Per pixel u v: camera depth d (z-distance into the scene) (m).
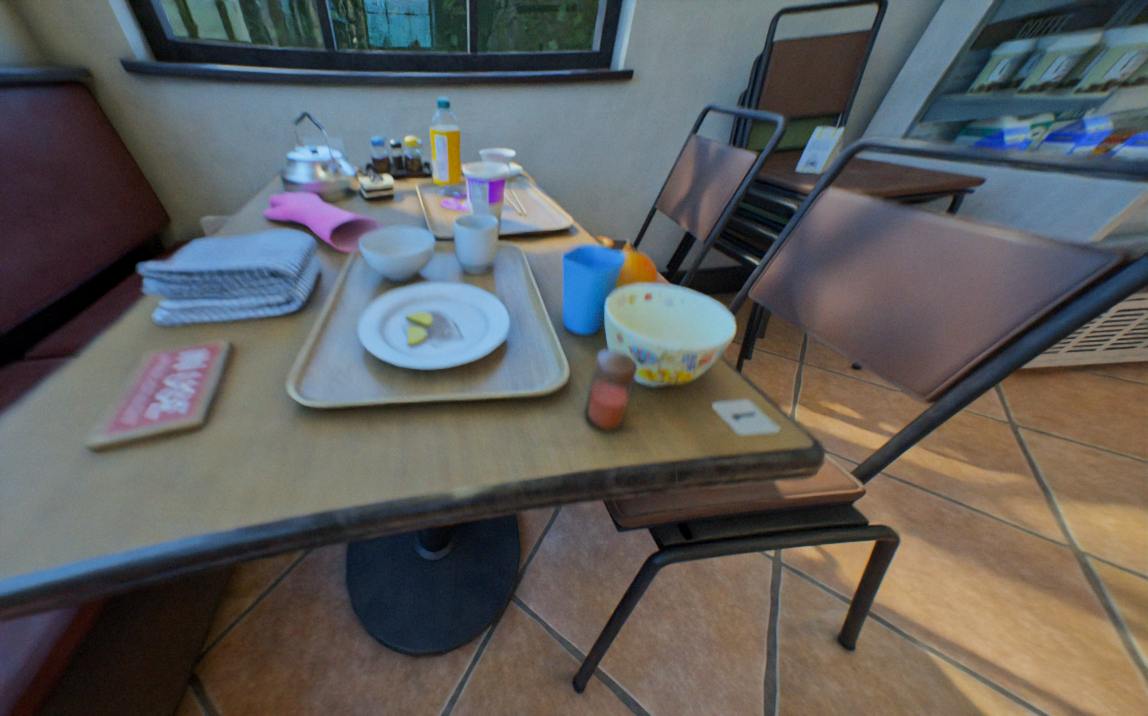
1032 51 1.447
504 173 0.784
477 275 0.652
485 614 0.877
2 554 0.312
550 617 0.896
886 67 1.612
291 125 1.382
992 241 0.572
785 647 0.878
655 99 1.521
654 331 0.478
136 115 1.320
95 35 1.221
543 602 0.917
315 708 0.795
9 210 0.970
